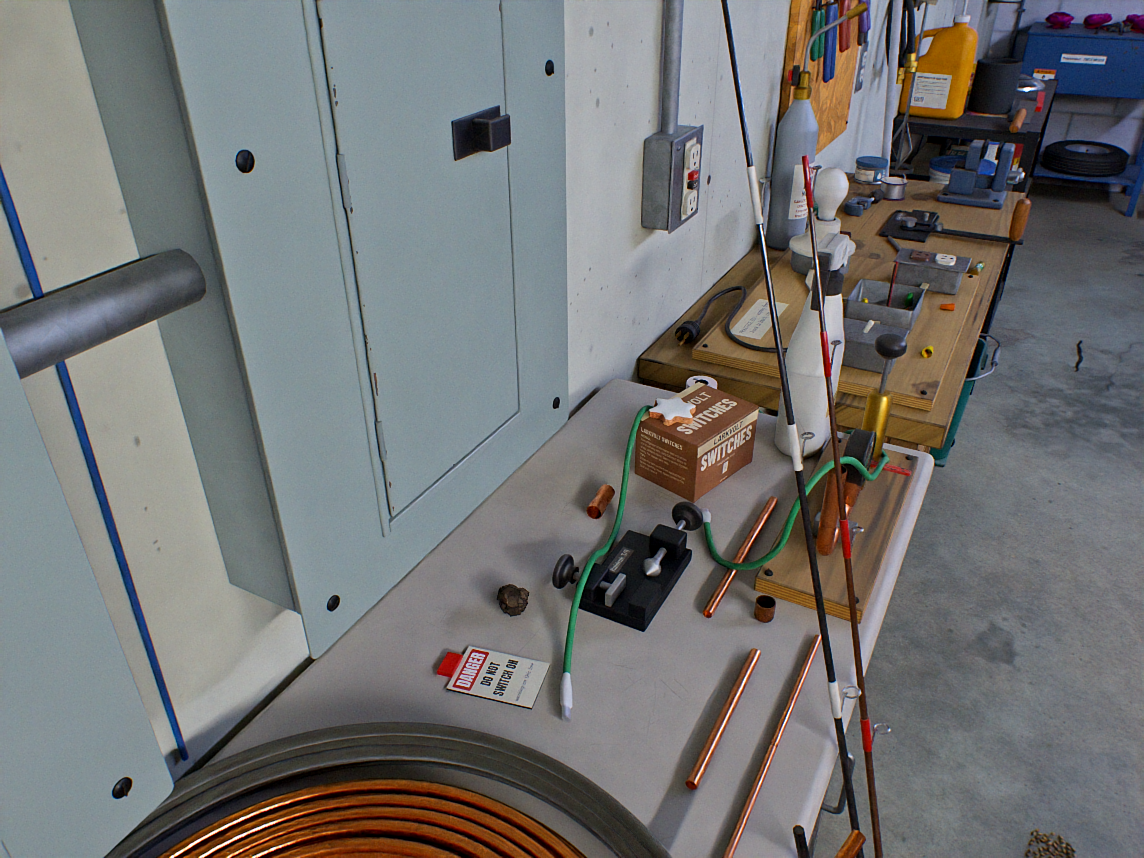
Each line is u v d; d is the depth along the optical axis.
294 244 0.513
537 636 0.782
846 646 0.768
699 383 1.027
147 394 0.564
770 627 0.789
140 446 0.569
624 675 0.742
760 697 0.720
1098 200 4.926
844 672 0.742
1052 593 2.172
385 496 0.660
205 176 0.448
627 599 0.802
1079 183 5.142
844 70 1.957
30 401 0.496
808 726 0.695
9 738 0.426
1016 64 2.717
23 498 0.403
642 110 1.119
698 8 1.199
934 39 2.668
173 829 0.607
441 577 0.852
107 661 0.467
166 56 0.445
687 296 1.447
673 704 0.715
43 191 0.474
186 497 0.613
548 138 0.740
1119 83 4.415
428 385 0.666
